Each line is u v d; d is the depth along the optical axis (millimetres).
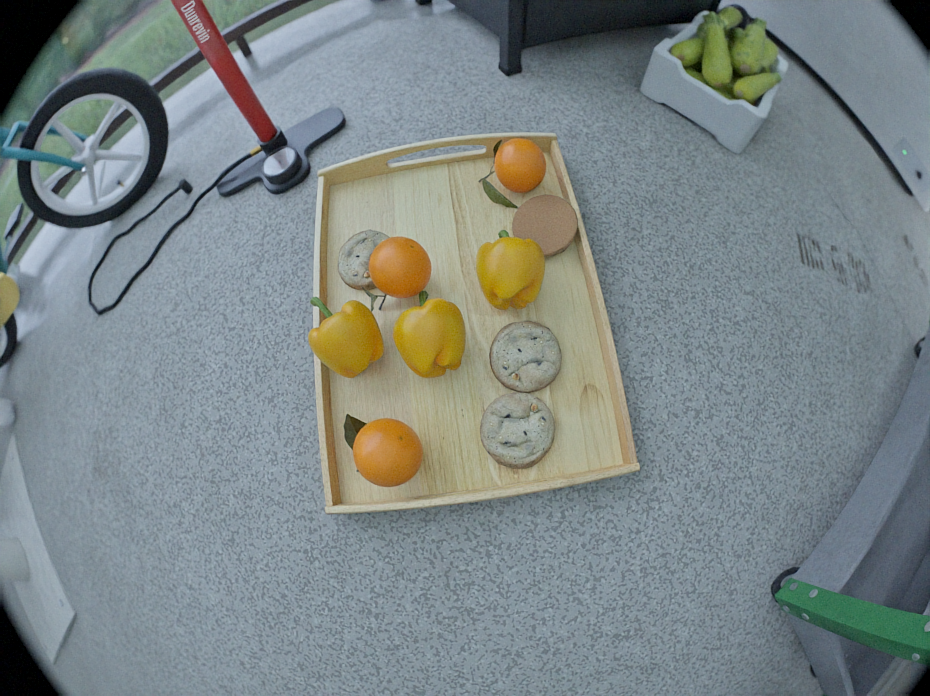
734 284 524
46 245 625
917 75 292
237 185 577
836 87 607
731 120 531
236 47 744
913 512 348
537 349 471
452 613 433
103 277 571
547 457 463
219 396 504
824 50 554
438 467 463
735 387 488
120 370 520
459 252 528
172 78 614
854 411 470
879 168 604
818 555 344
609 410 473
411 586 442
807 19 524
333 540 457
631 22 582
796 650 380
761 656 387
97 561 433
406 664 415
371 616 432
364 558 451
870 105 530
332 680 406
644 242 542
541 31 546
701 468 465
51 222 444
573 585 437
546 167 560
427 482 459
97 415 501
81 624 388
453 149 590
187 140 644
